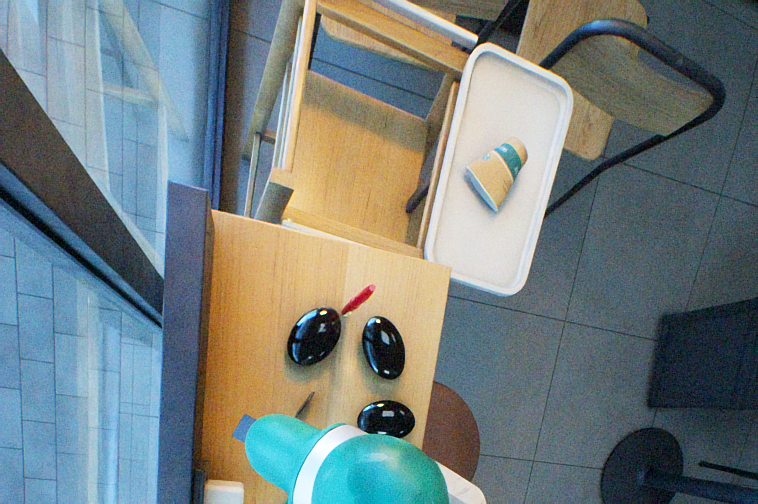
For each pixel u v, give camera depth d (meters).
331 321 0.574
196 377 0.480
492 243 0.913
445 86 0.881
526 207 0.912
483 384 1.802
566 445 1.967
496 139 0.866
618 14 1.154
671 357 1.896
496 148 0.836
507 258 0.928
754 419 2.183
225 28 1.250
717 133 1.775
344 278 0.588
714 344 1.725
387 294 0.606
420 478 0.208
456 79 0.856
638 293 1.867
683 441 2.115
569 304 1.805
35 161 0.245
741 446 2.207
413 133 1.014
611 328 1.877
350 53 1.418
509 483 1.946
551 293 1.775
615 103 0.968
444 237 0.888
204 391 0.571
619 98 0.953
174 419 0.485
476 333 1.743
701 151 1.778
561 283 1.775
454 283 1.674
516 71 0.844
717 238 1.890
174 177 1.386
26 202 0.262
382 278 0.600
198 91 1.349
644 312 1.896
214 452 0.604
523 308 1.763
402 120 1.002
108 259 0.375
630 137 1.697
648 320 1.910
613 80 0.919
